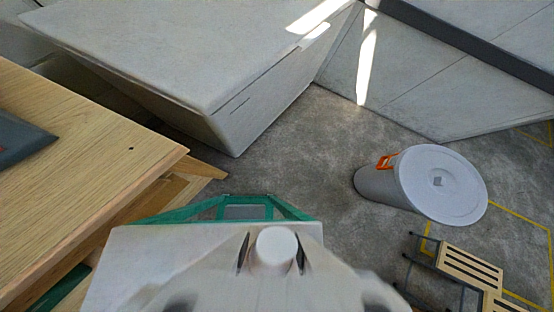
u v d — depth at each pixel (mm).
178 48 462
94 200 266
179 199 896
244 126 792
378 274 1091
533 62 836
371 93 1458
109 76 542
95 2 470
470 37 842
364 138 1497
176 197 897
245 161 1216
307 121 1454
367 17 974
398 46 1038
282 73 710
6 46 487
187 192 916
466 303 1122
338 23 890
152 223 263
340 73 1413
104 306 200
